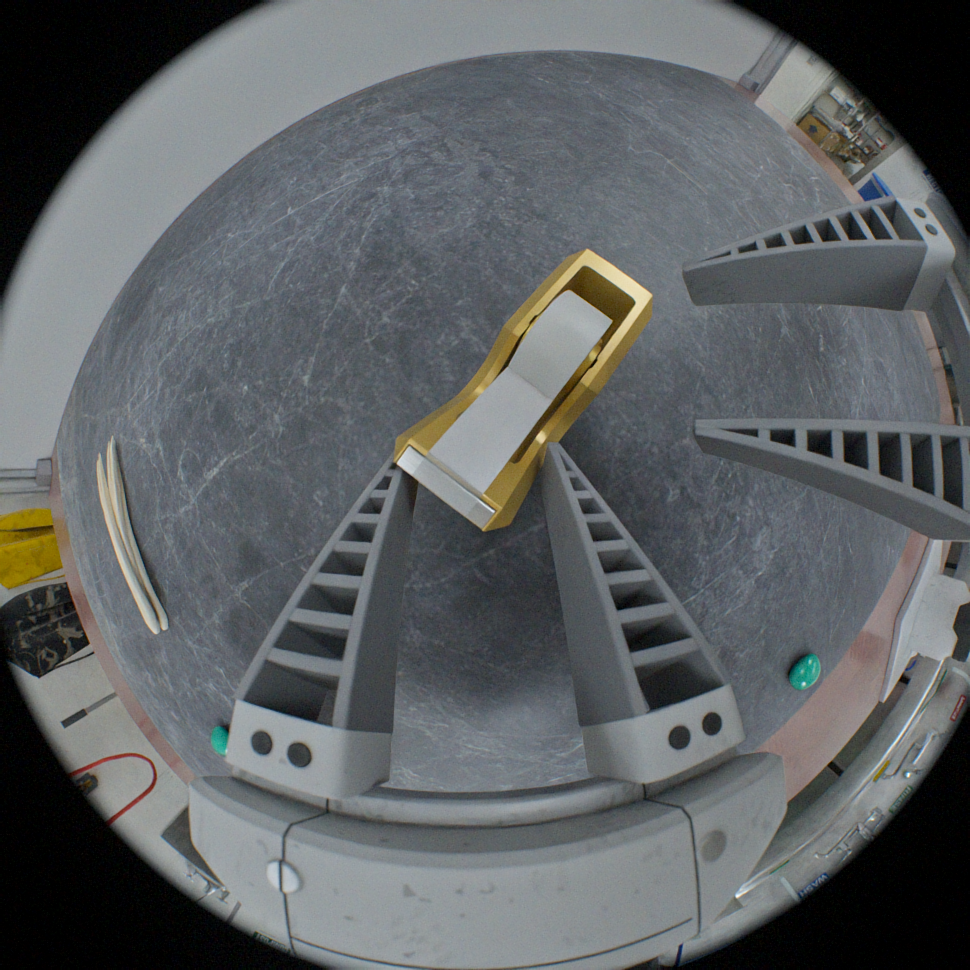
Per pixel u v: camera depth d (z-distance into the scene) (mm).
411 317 145
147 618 118
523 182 145
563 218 145
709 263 62
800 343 146
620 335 97
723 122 146
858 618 148
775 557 146
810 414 146
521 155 145
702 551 146
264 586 144
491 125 145
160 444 143
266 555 144
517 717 145
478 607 145
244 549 144
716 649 146
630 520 145
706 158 146
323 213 144
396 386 145
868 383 147
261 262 144
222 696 144
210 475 144
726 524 146
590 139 145
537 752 145
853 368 147
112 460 132
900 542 148
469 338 145
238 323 144
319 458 144
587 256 96
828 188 148
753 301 67
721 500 146
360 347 145
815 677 124
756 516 146
